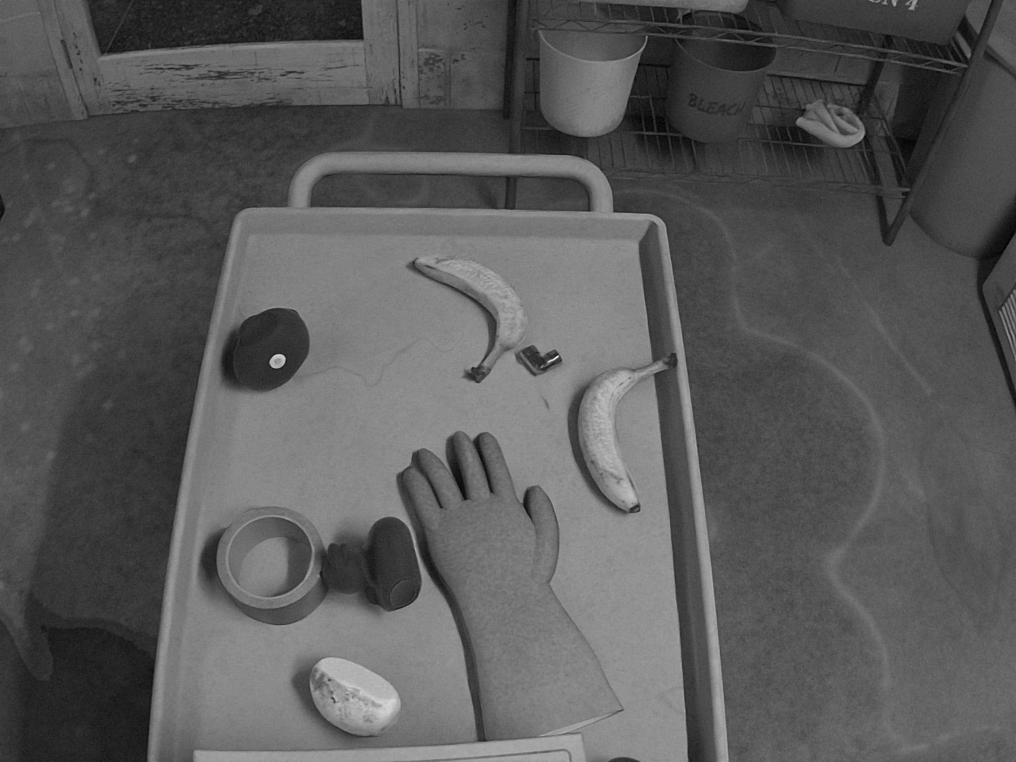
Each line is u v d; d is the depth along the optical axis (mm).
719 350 1975
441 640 801
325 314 992
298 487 877
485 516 844
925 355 1998
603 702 751
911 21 1661
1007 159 1863
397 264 1035
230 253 983
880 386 1944
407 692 773
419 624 808
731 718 1533
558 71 1892
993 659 1589
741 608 1652
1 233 2077
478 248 1053
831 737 1511
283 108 2344
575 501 884
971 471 1832
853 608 1655
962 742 1493
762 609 1652
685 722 767
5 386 1831
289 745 738
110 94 2248
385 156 1063
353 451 902
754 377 1940
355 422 920
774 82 2272
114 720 1460
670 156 2304
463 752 616
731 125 2001
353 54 2198
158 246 2065
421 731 754
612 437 885
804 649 1608
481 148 2283
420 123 2327
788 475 1812
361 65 2229
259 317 902
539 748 620
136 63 2167
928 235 2207
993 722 1512
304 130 2298
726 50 2045
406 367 959
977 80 1794
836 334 2017
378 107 2356
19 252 2043
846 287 2096
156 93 2262
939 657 1596
